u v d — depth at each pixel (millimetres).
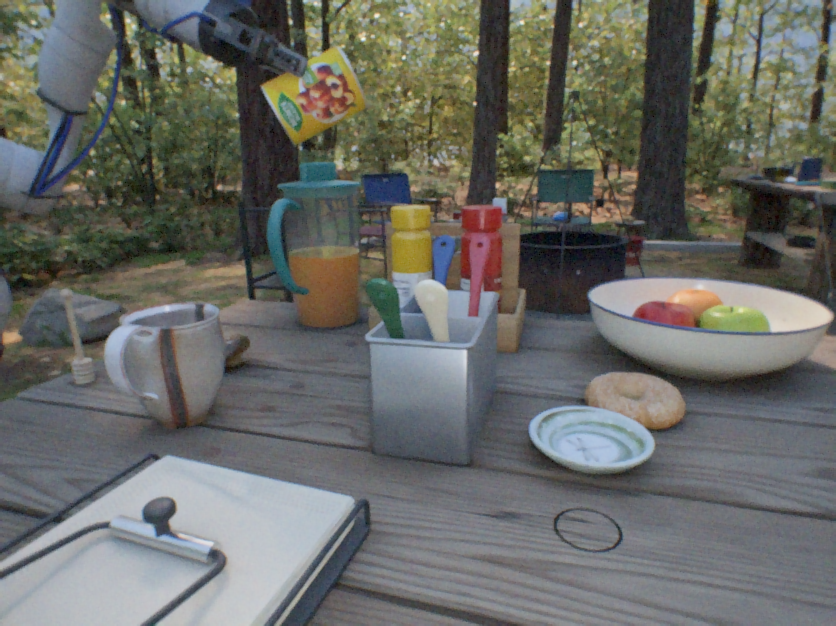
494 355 540
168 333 458
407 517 366
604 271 3435
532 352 674
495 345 544
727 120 12496
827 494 380
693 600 292
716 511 365
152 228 6203
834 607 285
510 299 727
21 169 726
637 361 616
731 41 29099
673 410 470
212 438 479
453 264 733
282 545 305
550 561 323
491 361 518
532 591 301
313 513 332
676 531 346
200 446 465
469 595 299
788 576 307
